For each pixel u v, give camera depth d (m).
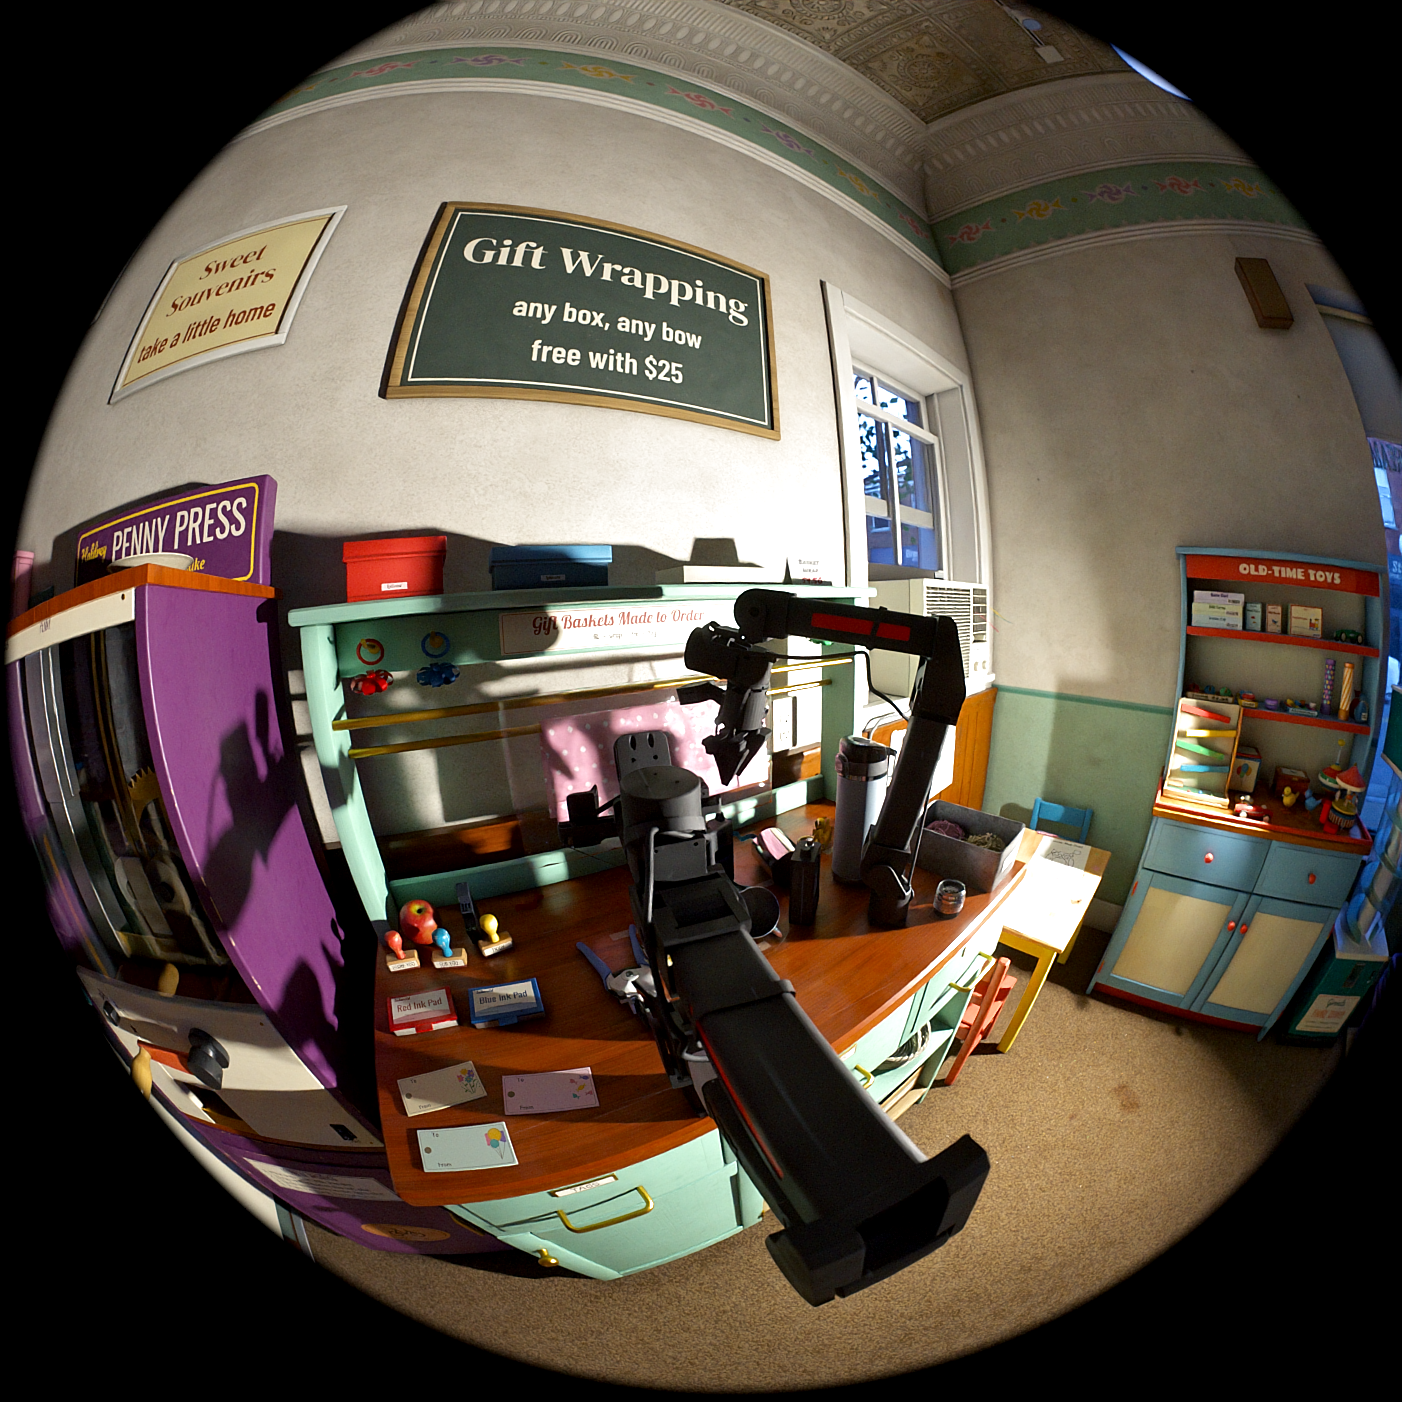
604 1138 0.247
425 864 0.630
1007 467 1.596
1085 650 1.431
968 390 1.560
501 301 0.604
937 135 0.931
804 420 1.062
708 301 0.855
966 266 1.429
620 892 0.693
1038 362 1.336
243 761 0.286
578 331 0.705
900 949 0.521
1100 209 0.727
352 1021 0.327
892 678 1.360
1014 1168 0.457
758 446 0.988
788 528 1.060
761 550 1.020
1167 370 0.874
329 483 0.504
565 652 0.692
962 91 0.555
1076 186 0.739
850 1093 0.134
